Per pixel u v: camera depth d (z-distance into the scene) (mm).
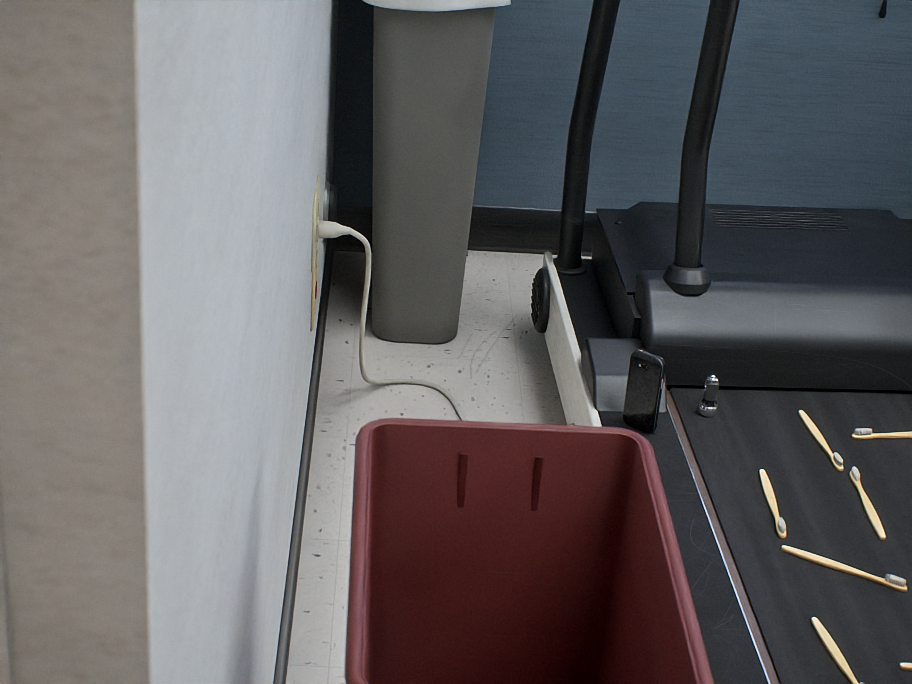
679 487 2413
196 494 1045
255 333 1481
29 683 861
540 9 3308
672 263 2719
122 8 698
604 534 1644
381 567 1651
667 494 2394
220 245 1118
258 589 1704
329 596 2419
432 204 2997
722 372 2683
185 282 928
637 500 1563
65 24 701
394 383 2992
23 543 821
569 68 3365
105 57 708
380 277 3081
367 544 1404
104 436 794
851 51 3359
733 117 3419
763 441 2556
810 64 3370
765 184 3489
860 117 3424
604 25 2772
